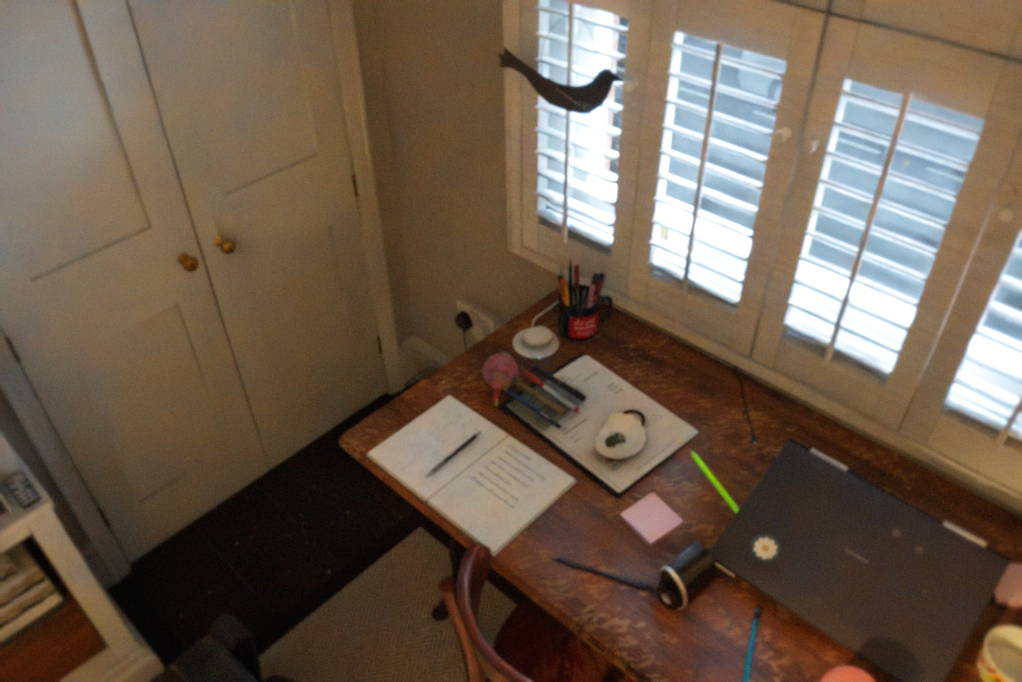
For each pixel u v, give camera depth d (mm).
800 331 1477
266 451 2338
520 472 1436
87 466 1894
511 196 1866
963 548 1177
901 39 1115
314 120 1957
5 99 1428
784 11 1213
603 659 1448
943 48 1082
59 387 1750
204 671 1388
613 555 1307
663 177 1518
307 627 1990
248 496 2320
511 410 1561
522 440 1506
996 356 1345
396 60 1986
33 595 1561
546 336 1691
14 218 1533
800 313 1546
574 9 1447
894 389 1407
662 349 1705
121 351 1845
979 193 1142
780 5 1213
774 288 1483
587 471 1440
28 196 1535
